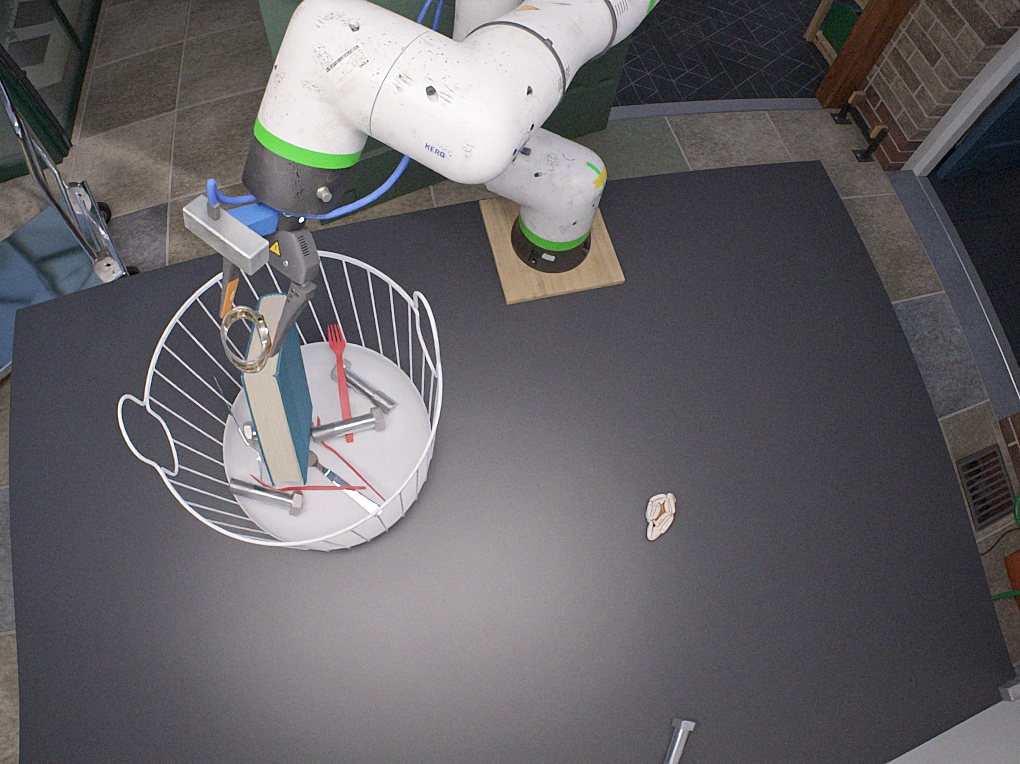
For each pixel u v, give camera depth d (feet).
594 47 1.985
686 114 7.864
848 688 3.262
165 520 3.349
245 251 1.685
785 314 4.139
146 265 6.517
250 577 3.289
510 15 1.757
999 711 3.122
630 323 4.018
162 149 7.116
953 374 6.806
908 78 6.856
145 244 6.612
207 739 2.919
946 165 7.710
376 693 3.127
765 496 3.677
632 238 4.249
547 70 1.680
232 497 3.441
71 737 2.810
